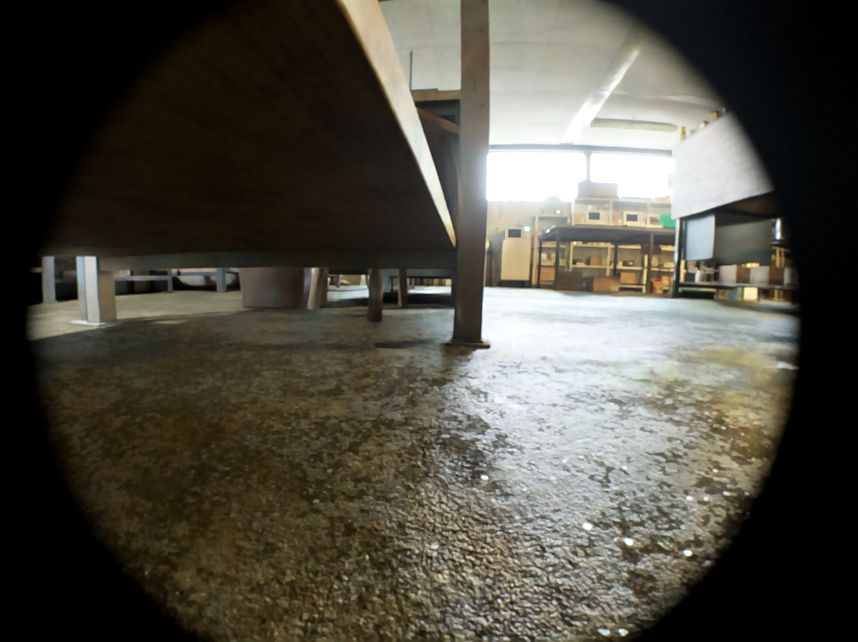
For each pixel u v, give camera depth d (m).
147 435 0.196
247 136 0.109
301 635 0.083
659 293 4.661
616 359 0.441
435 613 0.093
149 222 0.267
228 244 0.471
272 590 0.098
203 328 0.645
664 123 5.176
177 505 0.135
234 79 0.074
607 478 0.165
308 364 0.389
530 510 0.142
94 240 0.361
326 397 0.281
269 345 0.494
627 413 0.252
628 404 0.272
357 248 0.527
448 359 0.427
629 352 0.488
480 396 0.291
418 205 0.219
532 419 0.243
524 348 0.508
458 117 1.240
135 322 0.711
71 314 0.854
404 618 0.091
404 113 0.107
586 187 6.545
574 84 4.614
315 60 0.069
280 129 0.105
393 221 0.280
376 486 0.160
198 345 0.480
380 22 0.074
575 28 3.365
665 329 0.762
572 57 3.961
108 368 0.338
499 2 3.092
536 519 0.136
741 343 0.576
